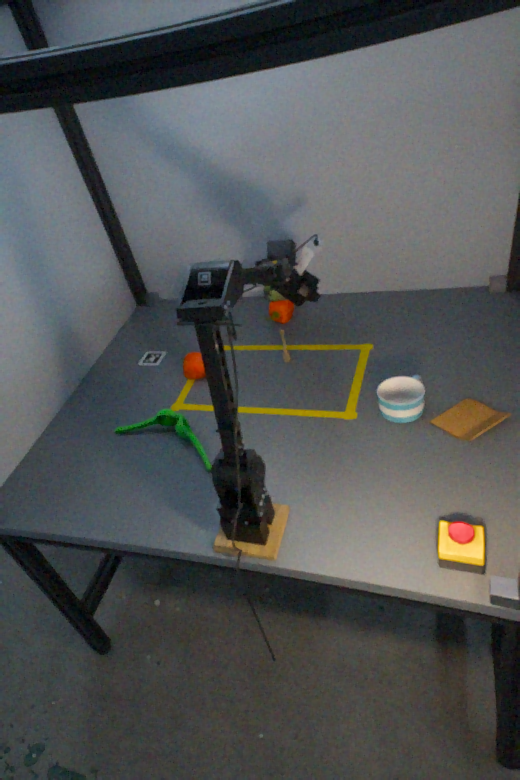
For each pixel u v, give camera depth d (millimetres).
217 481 1115
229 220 1762
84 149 1709
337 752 1577
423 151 1479
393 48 1355
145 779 1636
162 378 1705
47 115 1626
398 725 1591
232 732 1663
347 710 1639
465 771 1501
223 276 965
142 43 525
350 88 1429
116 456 1490
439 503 1170
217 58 516
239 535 1170
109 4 1466
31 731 1802
